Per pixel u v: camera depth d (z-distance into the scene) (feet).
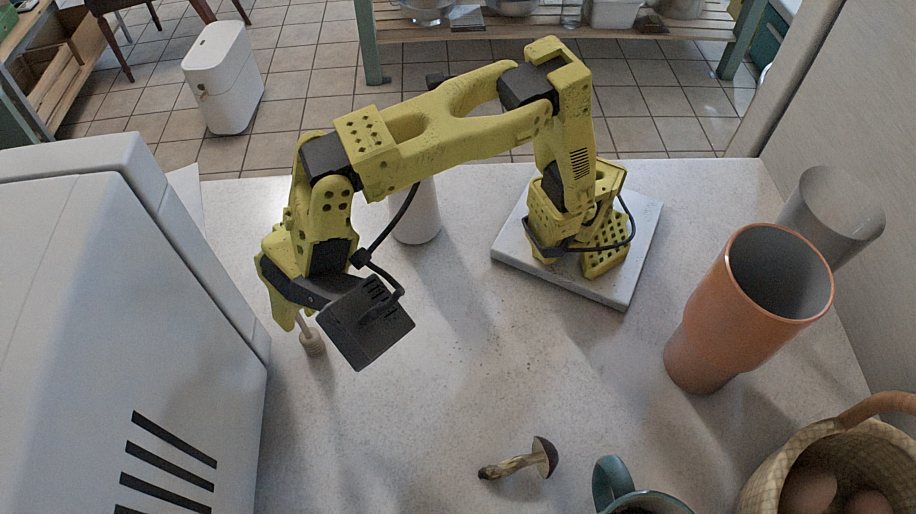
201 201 1.954
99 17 6.263
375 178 0.973
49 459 0.582
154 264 0.908
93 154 0.828
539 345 1.619
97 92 7.206
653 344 1.616
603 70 7.259
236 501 1.187
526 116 1.005
